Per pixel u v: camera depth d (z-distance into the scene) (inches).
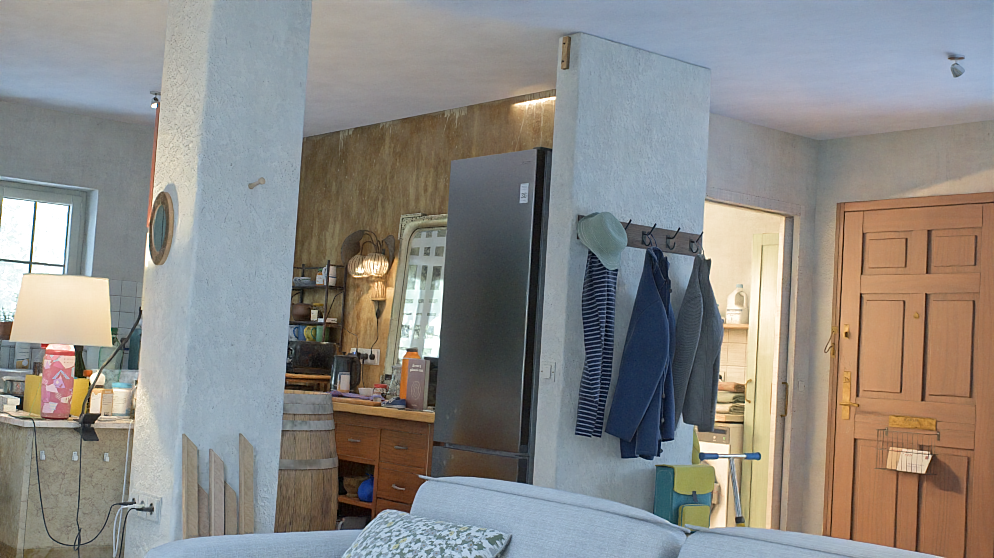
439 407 224.07
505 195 215.09
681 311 215.76
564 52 206.47
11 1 208.49
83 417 166.08
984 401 246.54
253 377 166.69
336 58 234.61
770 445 277.09
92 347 304.40
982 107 242.15
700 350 214.32
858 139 276.78
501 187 216.12
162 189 170.42
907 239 263.55
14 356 299.10
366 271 283.67
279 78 169.77
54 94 286.42
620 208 210.15
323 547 117.05
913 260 261.51
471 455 215.85
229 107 165.07
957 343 252.31
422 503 118.90
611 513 100.87
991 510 243.40
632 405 204.29
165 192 168.37
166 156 170.38
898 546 258.71
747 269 325.77
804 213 280.63
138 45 233.98
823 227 281.85
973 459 247.73
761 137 272.45
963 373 250.72
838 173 280.05
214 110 163.72
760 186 272.00
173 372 162.72
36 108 303.47
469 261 221.17
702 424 212.87
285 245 169.98
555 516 104.66
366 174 298.86
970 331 250.38
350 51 228.52
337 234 306.46
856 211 273.42
